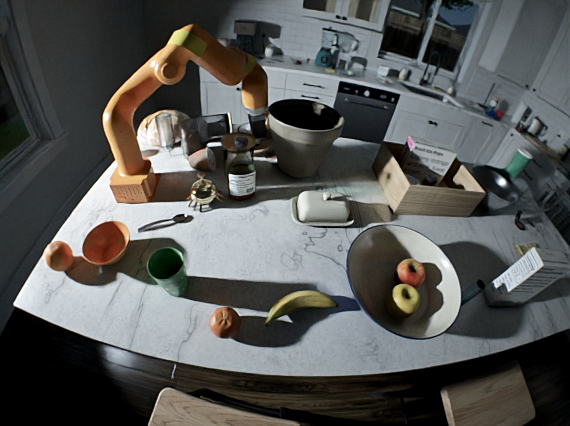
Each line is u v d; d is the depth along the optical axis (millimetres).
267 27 2178
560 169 1535
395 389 1062
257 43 2294
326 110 820
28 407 604
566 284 604
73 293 416
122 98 545
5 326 835
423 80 2382
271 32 2215
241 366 396
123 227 529
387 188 813
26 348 812
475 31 2075
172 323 431
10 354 744
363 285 546
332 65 2120
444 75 2501
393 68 2425
